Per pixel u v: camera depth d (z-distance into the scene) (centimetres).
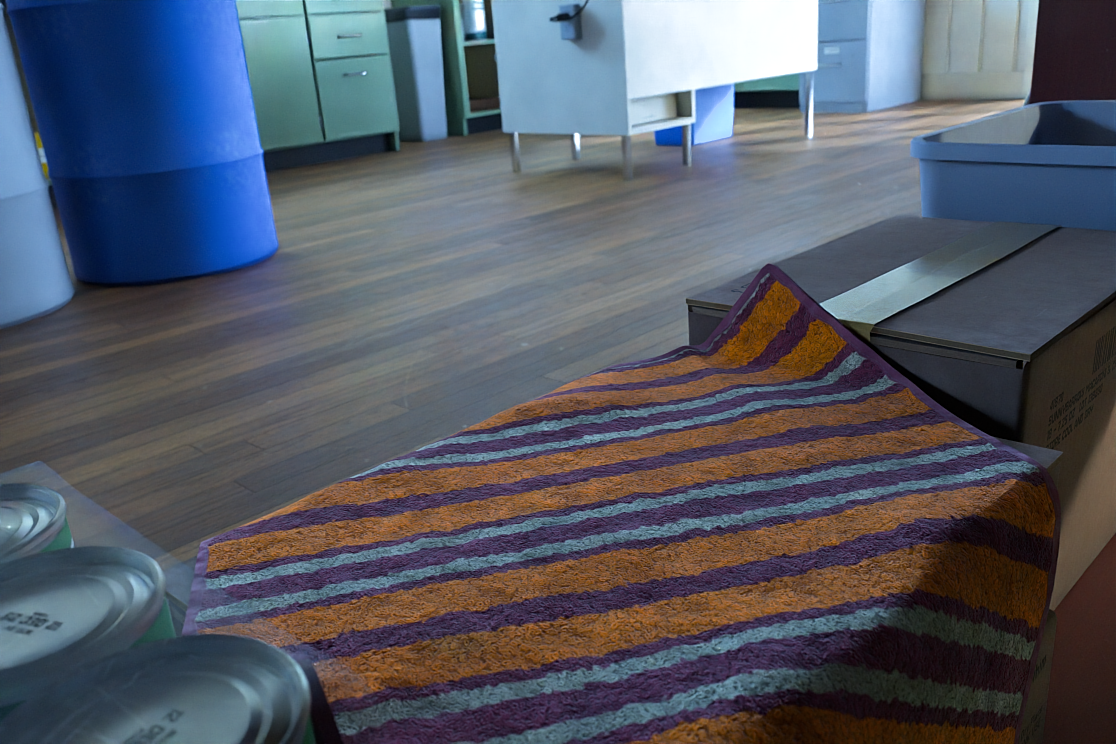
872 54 495.2
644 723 29.4
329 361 174.5
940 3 521.7
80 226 243.8
